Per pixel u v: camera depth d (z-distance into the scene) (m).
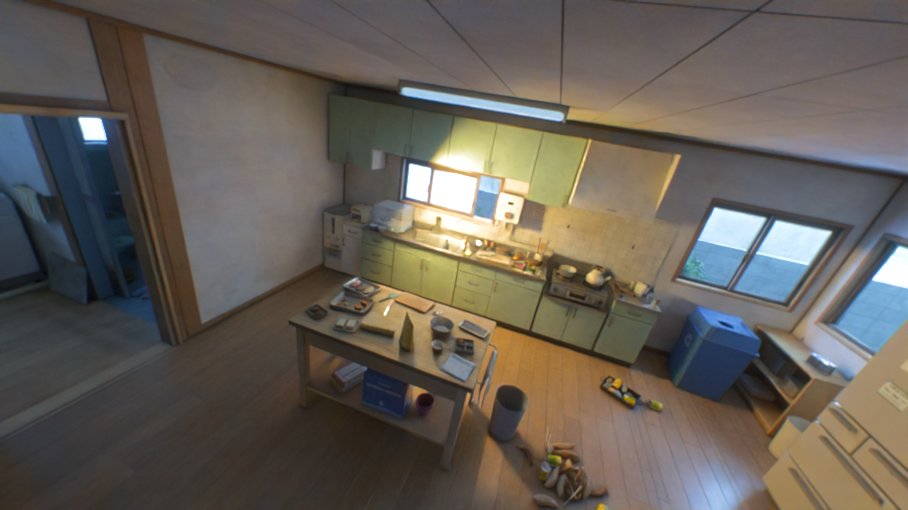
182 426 2.201
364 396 2.301
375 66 1.952
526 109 2.248
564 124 3.448
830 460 2.055
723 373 3.232
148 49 2.132
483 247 4.149
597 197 3.086
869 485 1.819
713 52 0.708
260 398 2.501
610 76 1.110
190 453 2.052
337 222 4.268
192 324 2.947
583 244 3.822
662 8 0.547
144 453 2.008
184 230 2.665
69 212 2.845
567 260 3.938
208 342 2.942
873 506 1.779
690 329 3.474
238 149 2.923
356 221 4.245
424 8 0.763
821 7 0.458
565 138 3.171
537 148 3.283
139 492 1.819
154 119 2.257
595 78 1.181
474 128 3.406
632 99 1.478
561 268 3.745
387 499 1.998
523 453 2.444
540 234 3.942
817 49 0.597
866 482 1.834
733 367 3.175
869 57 0.591
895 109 0.886
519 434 2.594
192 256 2.788
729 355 3.149
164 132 2.344
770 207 3.144
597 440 2.667
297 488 1.971
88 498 1.756
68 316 2.948
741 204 3.201
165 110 2.314
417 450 2.325
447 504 2.030
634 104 1.609
